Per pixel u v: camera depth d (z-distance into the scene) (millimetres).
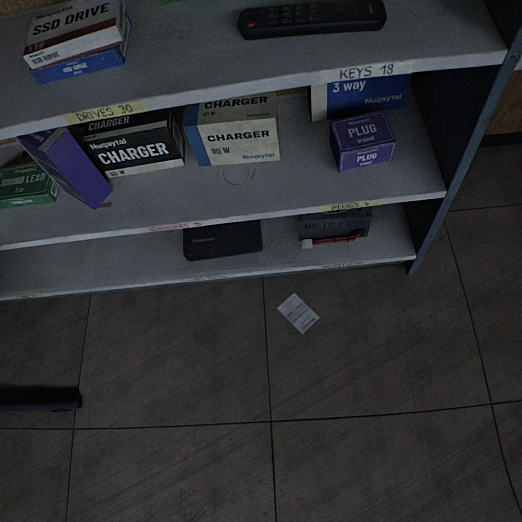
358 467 769
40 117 466
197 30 486
